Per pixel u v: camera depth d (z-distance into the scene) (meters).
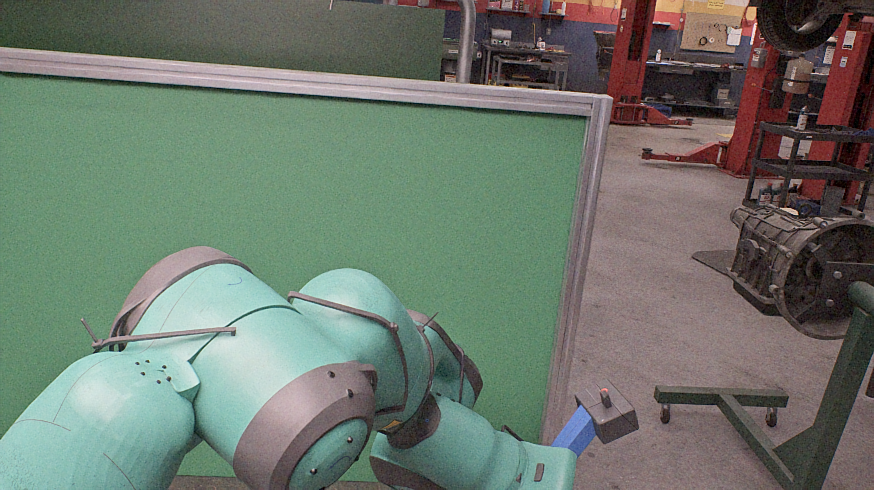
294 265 1.207
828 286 2.463
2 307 1.202
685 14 13.065
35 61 1.057
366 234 1.196
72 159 1.129
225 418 0.493
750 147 8.442
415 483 0.830
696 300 4.787
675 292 4.891
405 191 1.176
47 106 1.101
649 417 3.373
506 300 1.249
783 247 2.516
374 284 0.611
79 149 1.125
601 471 2.954
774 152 8.561
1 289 1.192
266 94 1.114
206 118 1.120
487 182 1.179
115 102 1.105
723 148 8.878
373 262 1.213
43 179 1.137
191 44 1.232
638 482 2.906
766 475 3.023
